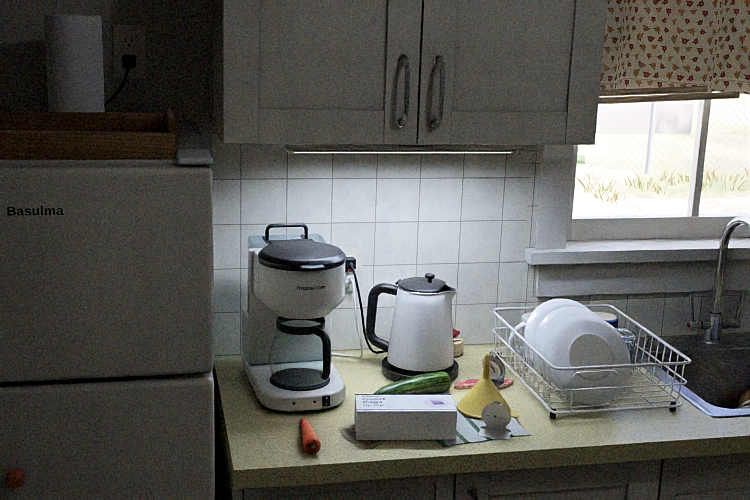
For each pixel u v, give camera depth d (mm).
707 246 2656
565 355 2186
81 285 1719
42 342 1728
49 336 1729
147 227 1720
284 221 2414
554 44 2134
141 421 1801
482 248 2542
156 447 1819
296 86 2037
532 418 2156
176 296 1760
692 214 2737
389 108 2082
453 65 2089
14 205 1664
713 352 2629
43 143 1717
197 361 1797
